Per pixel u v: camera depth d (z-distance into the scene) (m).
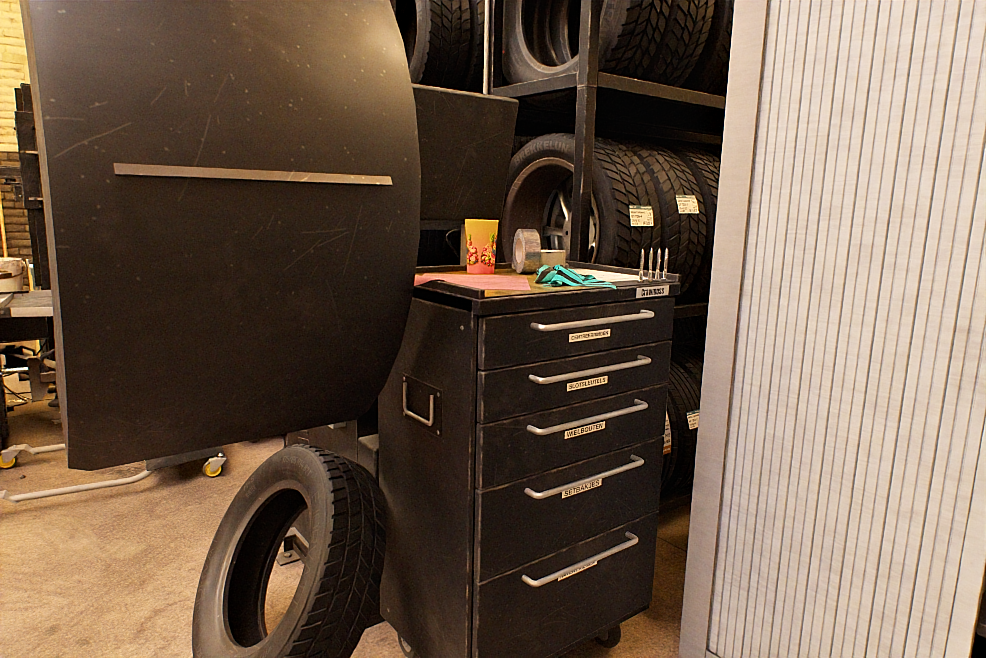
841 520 1.339
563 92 1.977
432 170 1.674
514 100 1.748
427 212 1.711
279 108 0.968
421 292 1.331
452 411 1.278
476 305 1.180
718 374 1.527
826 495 1.360
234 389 1.080
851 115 1.252
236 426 1.165
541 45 2.302
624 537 1.550
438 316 1.287
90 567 2.035
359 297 1.110
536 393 1.299
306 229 1.012
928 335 1.182
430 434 1.355
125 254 0.872
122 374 0.945
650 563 1.633
